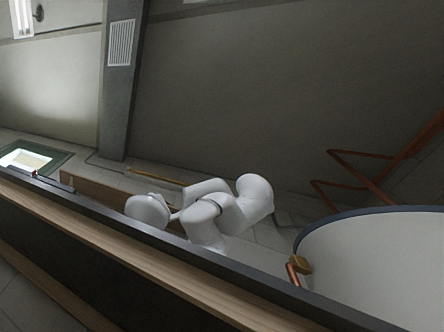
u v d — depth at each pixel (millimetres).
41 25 1908
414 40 852
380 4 863
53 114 2318
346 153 1061
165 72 1458
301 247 716
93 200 1379
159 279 376
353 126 1049
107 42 1443
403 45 872
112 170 1692
